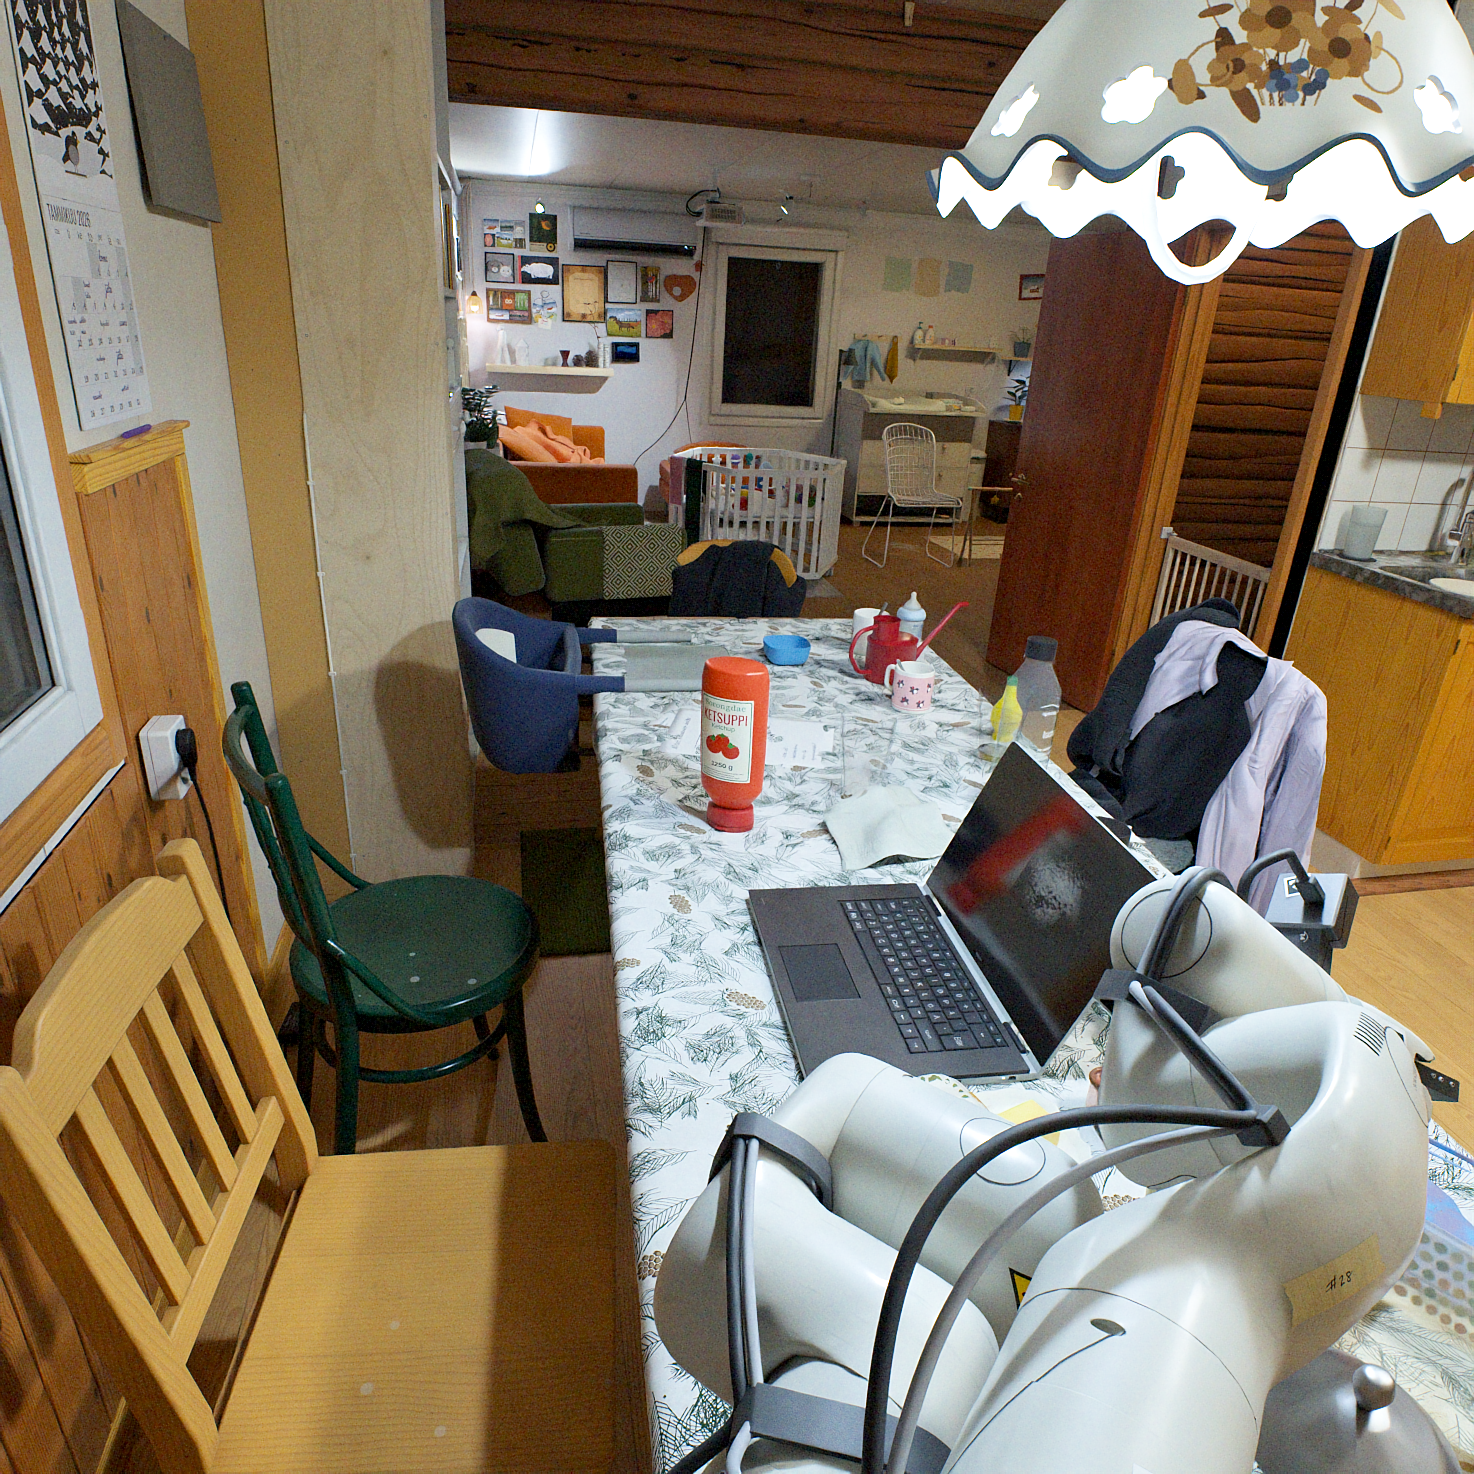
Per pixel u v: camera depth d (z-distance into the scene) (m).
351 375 2.098
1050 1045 0.984
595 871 2.752
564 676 1.905
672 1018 1.047
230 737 1.405
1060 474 4.080
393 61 1.890
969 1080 0.976
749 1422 0.365
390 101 1.915
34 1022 0.759
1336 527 2.935
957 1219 0.474
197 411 1.838
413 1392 0.960
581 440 7.137
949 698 2.013
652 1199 0.828
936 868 1.294
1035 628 4.334
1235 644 2.072
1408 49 0.541
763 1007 1.077
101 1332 0.791
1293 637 3.042
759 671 1.344
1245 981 0.475
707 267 7.241
